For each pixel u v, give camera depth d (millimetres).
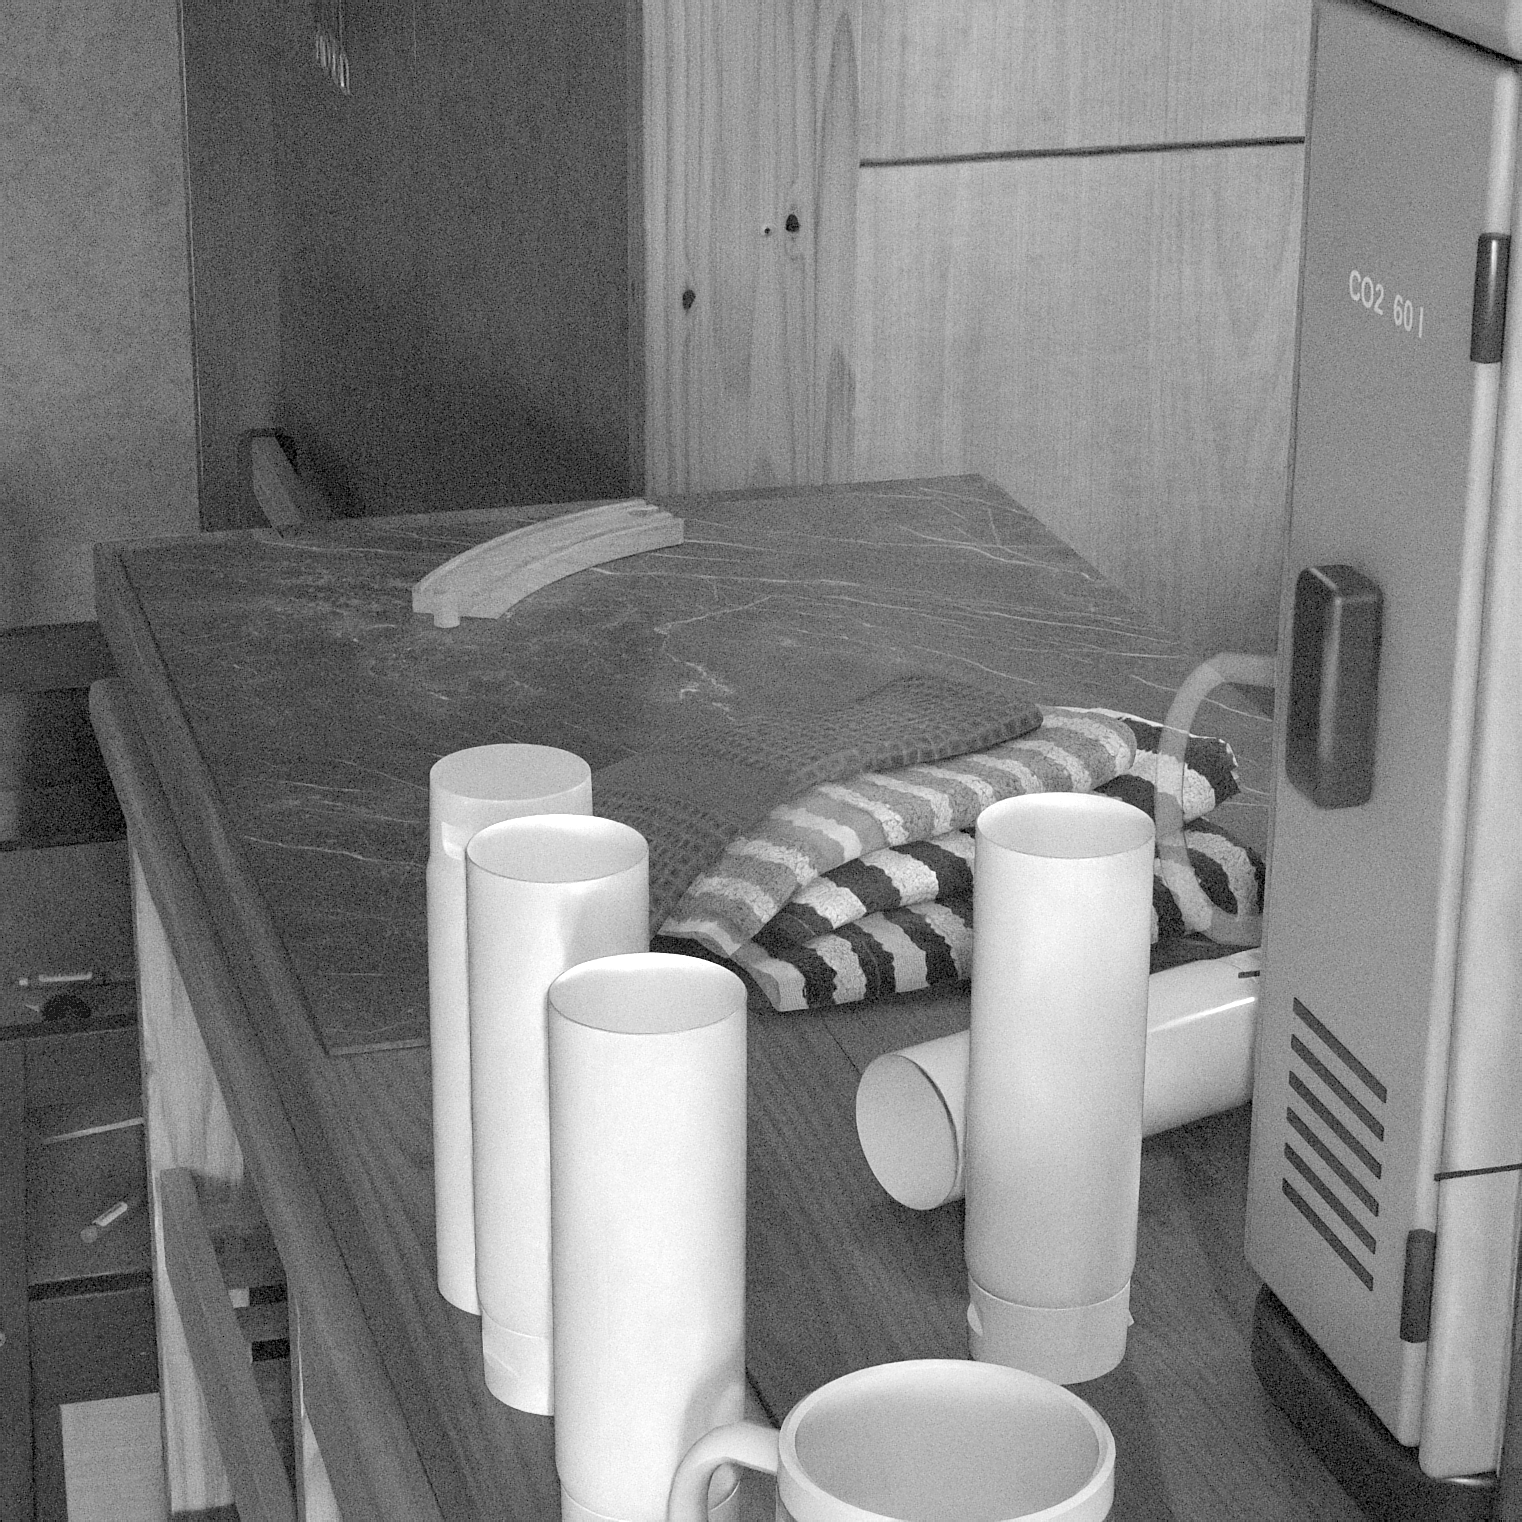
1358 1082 1029
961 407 2583
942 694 1499
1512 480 921
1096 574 1819
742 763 1438
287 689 1666
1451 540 944
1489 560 932
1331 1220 1056
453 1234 1158
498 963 1061
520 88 2161
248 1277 1846
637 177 1902
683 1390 994
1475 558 938
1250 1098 1280
